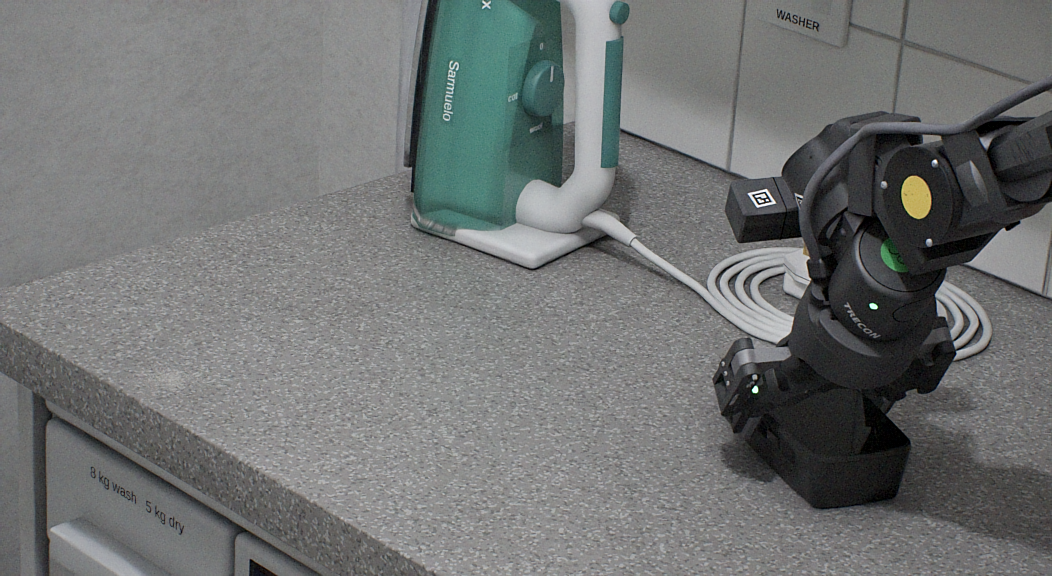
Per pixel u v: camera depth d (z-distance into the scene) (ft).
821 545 4.996
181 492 5.658
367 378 5.546
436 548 4.893
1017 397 5.657
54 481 5.973
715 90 6.751
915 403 5.597
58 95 7.236
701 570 4.878
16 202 7.255
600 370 5.652
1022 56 6.032
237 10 7.606
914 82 6.276
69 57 7.219
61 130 7.284
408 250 6.200
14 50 7.077
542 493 5.118
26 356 5.663
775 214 4.971
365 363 5.613
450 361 5.648
